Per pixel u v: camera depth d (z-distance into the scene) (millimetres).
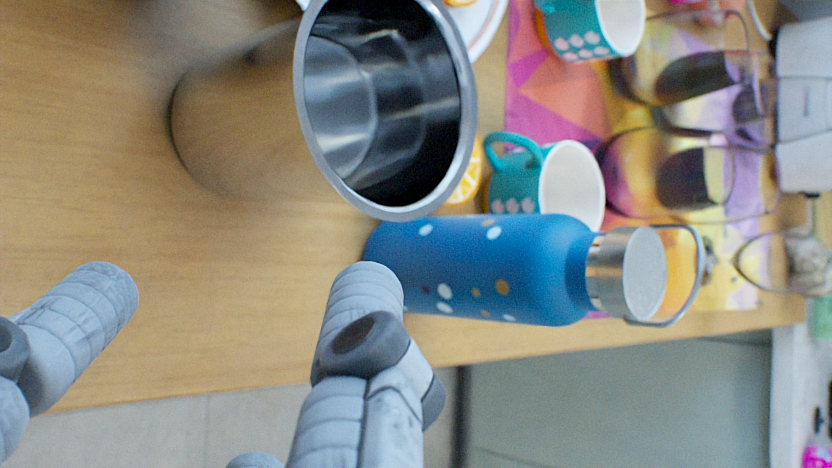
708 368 1450
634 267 379
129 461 1313
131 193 383
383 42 382
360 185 395
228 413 1463
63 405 358
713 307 968
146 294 389
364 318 117
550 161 614
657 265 399
